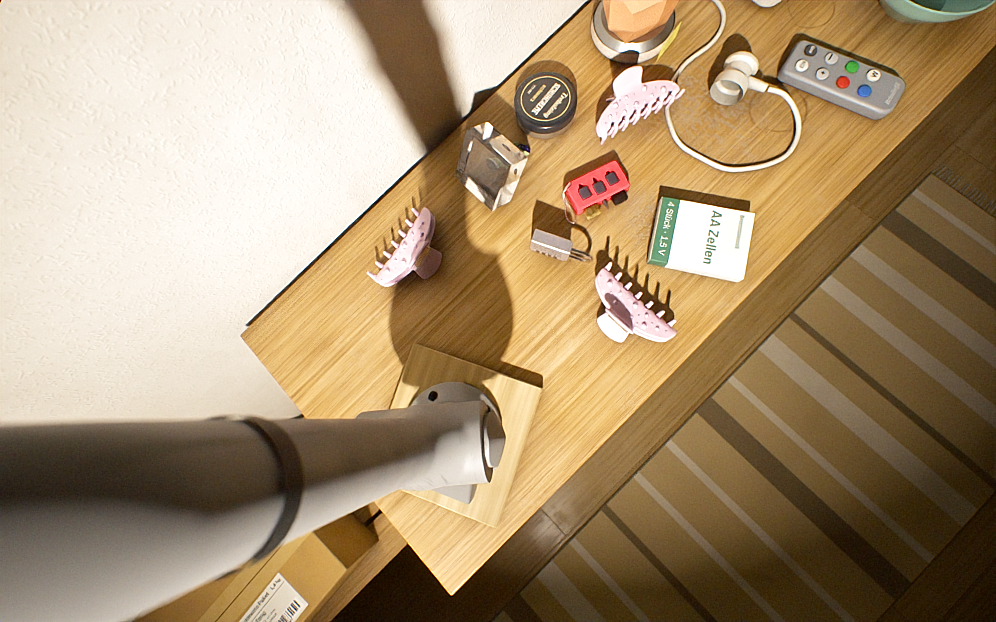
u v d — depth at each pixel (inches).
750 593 43.27
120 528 3.26
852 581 42.60
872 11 19.27
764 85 18.24
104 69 9.80
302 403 18.89
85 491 3.15
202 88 11.53
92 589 3.09
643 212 18.79
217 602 26.26
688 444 46.19
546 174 19.54
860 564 42.77
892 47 18.91
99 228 12.25
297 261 19.75
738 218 17.66
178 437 3.99
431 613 46.09
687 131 19.21
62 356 14.43
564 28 20.71
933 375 44.95
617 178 18.43
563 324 18.32
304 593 25.85
